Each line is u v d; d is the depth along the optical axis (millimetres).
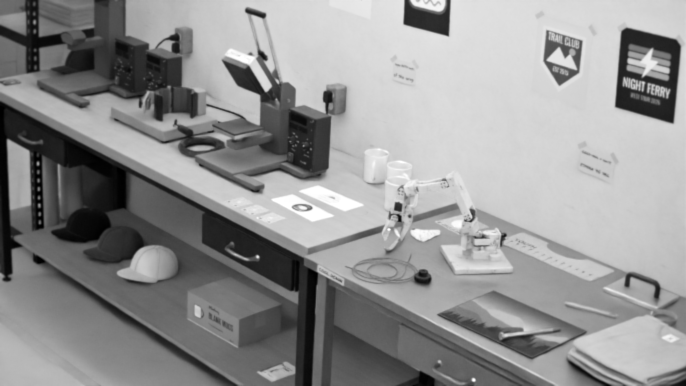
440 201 4586
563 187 4259
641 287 4009
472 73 4437
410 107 4683
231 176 4636
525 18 4222
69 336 5418
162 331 5068
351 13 4797
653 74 3913
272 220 4363
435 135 4624
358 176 4759
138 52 5333
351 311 5153
